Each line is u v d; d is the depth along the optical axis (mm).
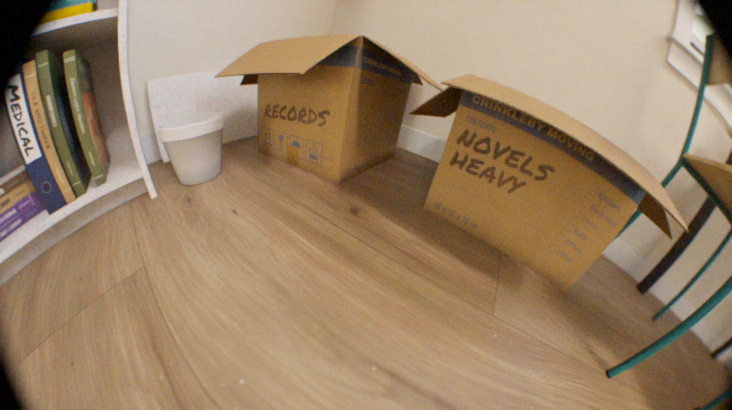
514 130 298
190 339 163
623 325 279
